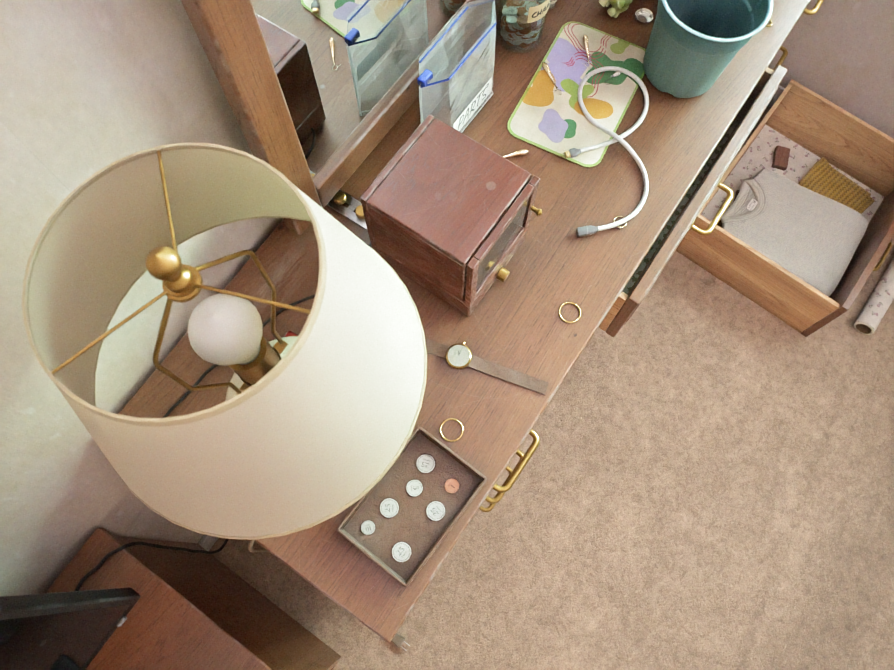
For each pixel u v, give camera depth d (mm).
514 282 999
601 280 1000
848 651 1578
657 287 1870
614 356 1808
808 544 1655
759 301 1836
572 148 1056
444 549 881
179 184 539
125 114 670
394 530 885
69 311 532
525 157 1066
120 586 1044
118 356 892
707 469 1714
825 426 1748
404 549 876
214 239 934
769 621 1600
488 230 832
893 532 1663
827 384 1783
